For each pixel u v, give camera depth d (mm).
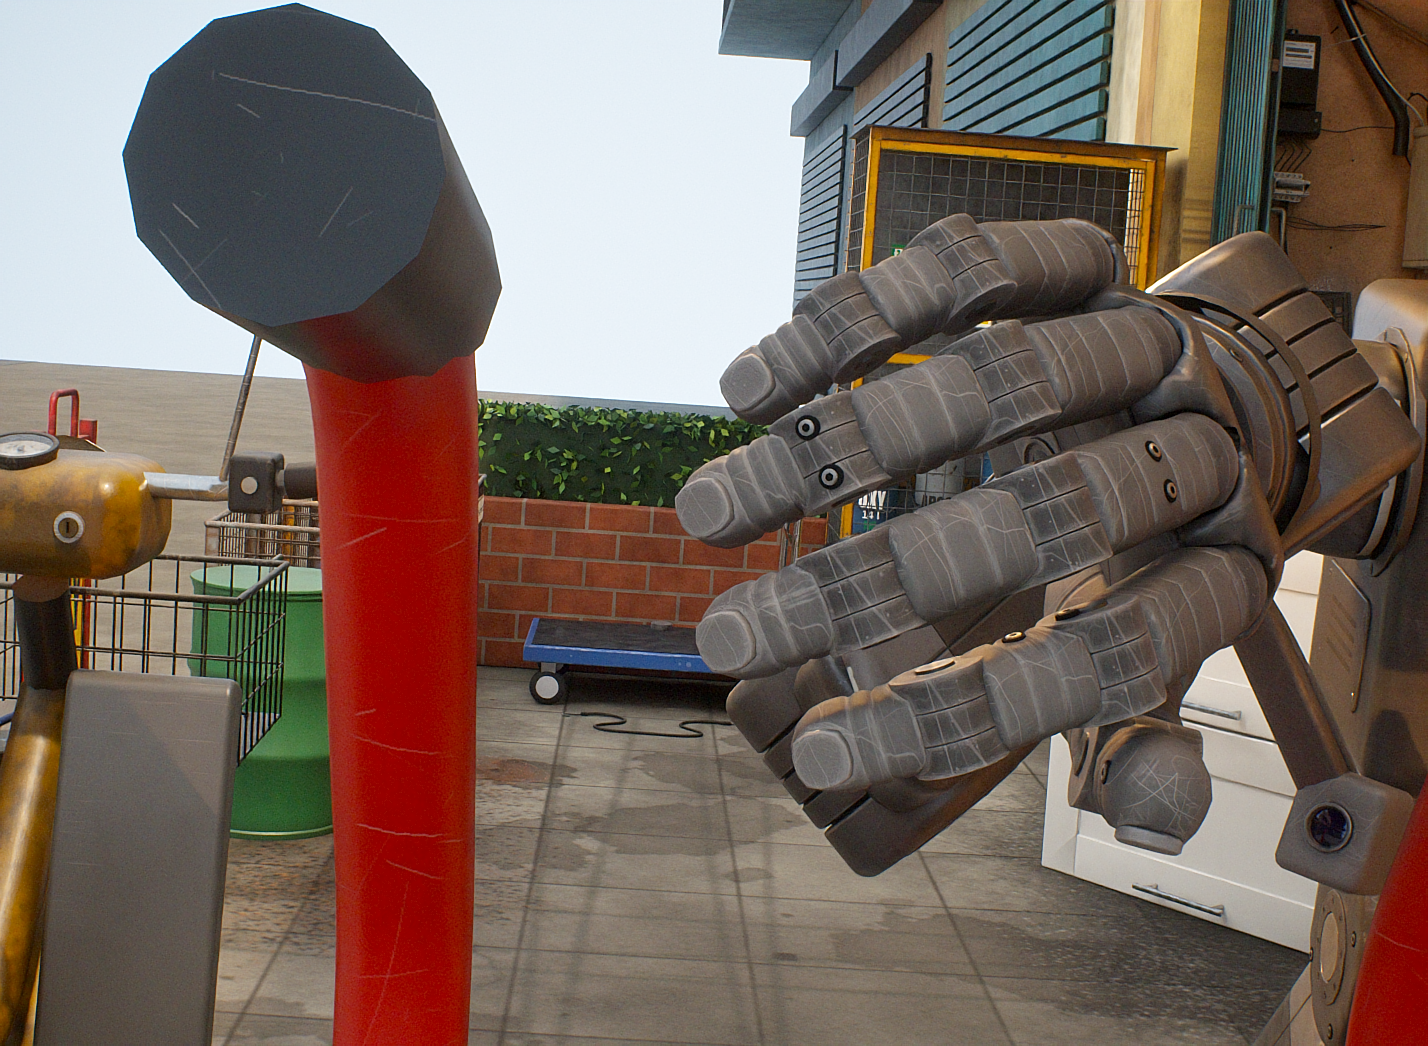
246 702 2013
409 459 292
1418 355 956
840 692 677
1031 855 4316
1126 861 4052
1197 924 3878
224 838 1735
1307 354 471
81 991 1701
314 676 4028
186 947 1710
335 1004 368
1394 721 983
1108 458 297
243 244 197
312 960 3340
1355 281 5964
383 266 197
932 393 292
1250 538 326
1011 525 284
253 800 4022
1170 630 299
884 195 5888
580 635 5709
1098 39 6538
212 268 196
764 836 4333
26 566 1688
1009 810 4704
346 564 309
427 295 220
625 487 6143
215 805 1730
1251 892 3816
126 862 1720
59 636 1797
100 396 16914
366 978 357
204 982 1707
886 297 307
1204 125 5463
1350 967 1073
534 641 5560
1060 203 5897
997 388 294
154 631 6270
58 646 1802
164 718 1740
